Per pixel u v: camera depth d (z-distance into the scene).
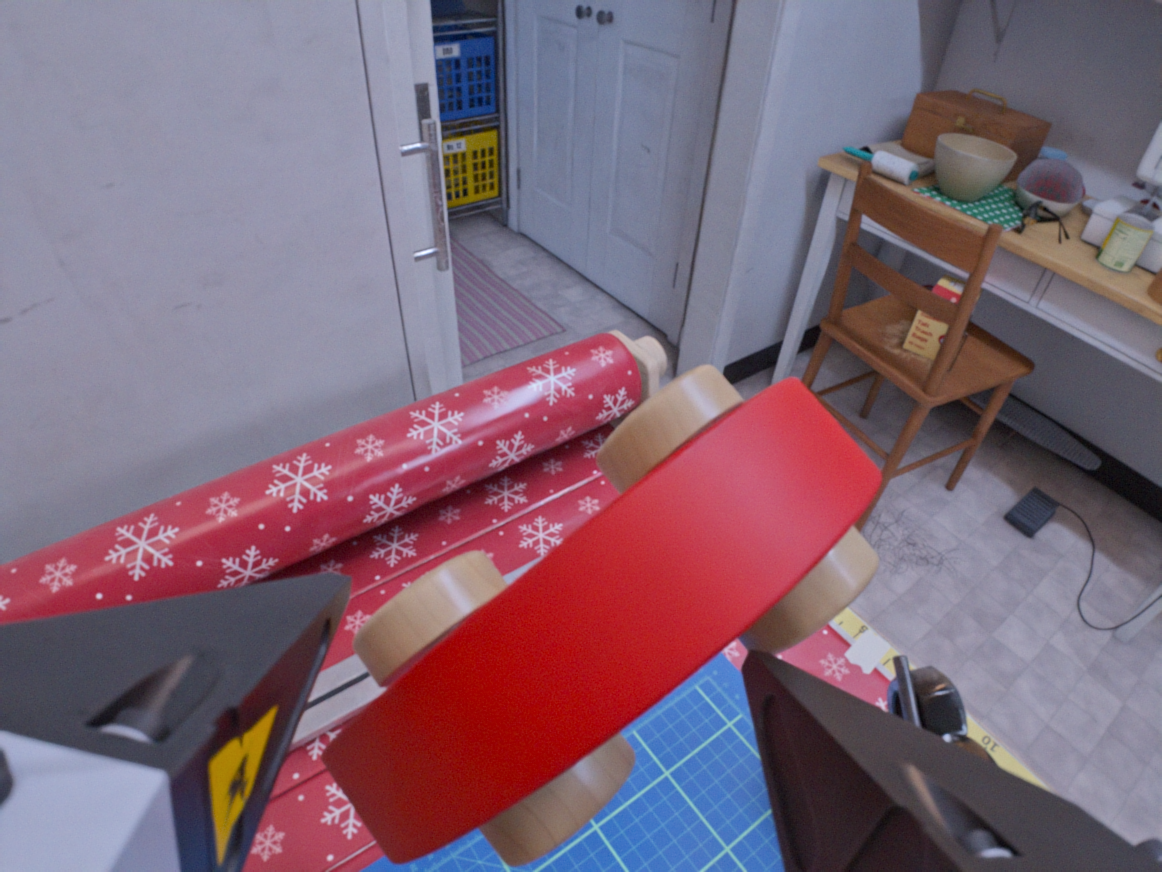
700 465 0.096
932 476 1.842
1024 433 1.851
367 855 0.321
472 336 2.253
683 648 0.088
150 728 0.056
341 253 0.508
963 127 1.562
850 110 1.657
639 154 2.062
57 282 0.396
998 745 0.374
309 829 0.328
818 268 1.806
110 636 0.070
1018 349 1.924
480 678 0.093
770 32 1.356
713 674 0.404
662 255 2.160
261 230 0.460
